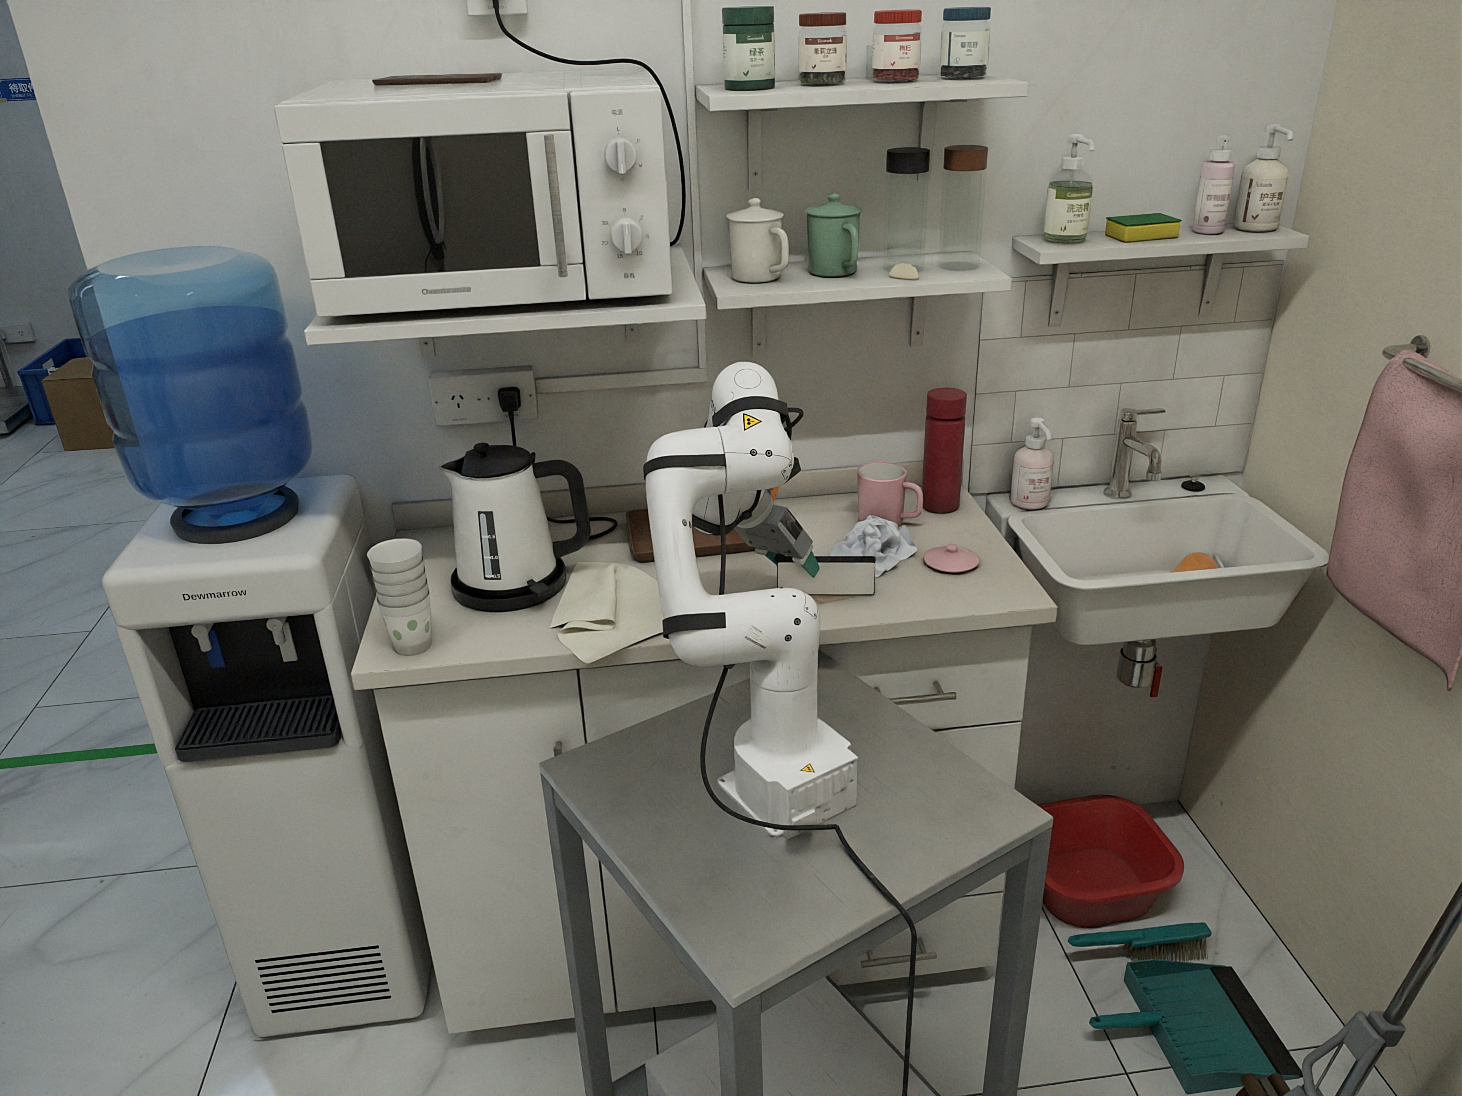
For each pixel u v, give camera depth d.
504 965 1.902
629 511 1.962
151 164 1.664
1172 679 2.373
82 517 4.106
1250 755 2.222
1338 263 1.829
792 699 1.282
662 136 1.378
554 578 1.765
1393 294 1.709
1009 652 1.738
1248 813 2.248
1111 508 2.033
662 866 1.276
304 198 1.356
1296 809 2.081
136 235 1.706
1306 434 1.953
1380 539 1.666
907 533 1.842
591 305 1.490
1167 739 2.449
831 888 1.237
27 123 4.906
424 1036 2.032
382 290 1.418
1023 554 1.997
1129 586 1.802
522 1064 1.973
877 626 1.643
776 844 1.302
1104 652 2.316
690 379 1.912
